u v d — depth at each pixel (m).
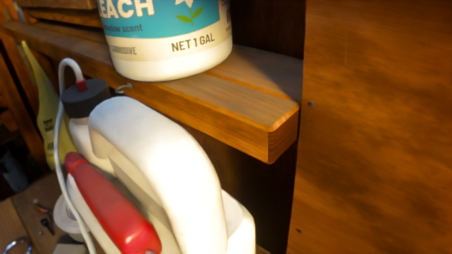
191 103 0.271
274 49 0.346
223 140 0.265
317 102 0.225
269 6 0.319
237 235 0.210
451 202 0.180
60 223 0.413
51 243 0.439
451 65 0.143
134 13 0.251
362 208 0.243
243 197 0.562
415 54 0.155
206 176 0.160
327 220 0.283
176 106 0.292
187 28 0.267
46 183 0.563
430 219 0.198
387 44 0.165
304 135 0.251
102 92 0.240
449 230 0.190
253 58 0.333
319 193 0.272
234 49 0.363
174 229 0.164
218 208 0.173
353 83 0.195
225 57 0.321
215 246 0.184
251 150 0.244
